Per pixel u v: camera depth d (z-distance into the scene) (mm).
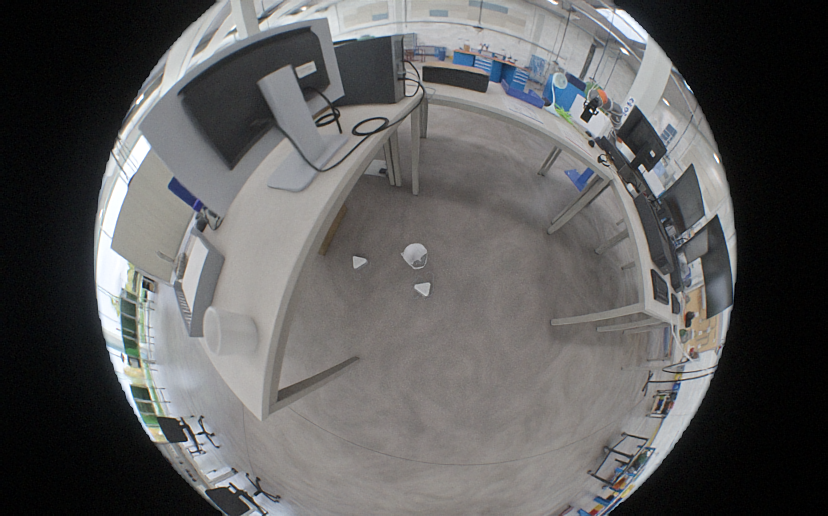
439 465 533
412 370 828
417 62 4378
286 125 217
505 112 507
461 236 1113
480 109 546
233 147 145
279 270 257
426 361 847
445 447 606
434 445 617
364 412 715
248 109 128
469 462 528
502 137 1607
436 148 1452
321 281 1009
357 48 252
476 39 4239
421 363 843
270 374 199
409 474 495
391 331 910
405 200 1216
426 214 1172
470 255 1066
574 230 1148
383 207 1197
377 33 4674
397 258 1062
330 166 347
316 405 703
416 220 1156
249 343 181
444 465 531
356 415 702
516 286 989
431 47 5660
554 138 494
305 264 300
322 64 199
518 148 1539
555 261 1044
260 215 306
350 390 769
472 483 409
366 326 918
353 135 396
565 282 983
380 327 918
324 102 318
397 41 249
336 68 262
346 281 1011
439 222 1150
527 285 989
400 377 812
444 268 1038
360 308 955
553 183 1353
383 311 951
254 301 233
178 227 616
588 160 467
